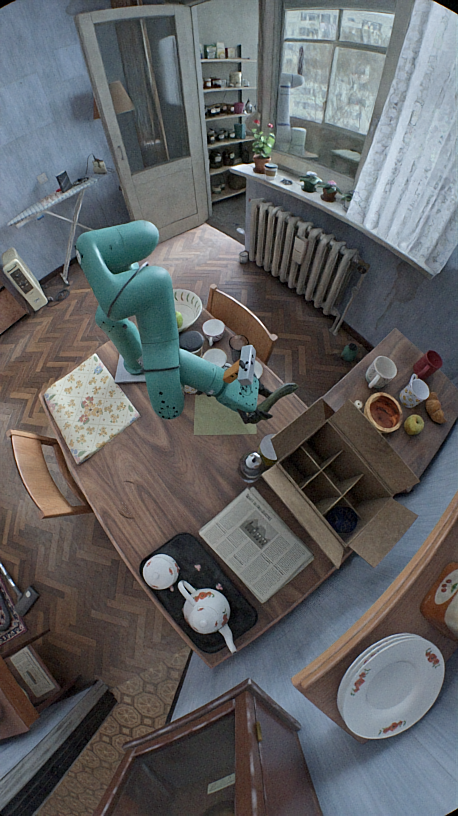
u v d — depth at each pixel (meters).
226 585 0.668
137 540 0.728
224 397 0.622
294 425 0.576
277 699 0.342
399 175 0.699
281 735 0.207
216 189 2.649
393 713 0.153
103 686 1.002
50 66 0.768
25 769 0.292
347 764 0.137
